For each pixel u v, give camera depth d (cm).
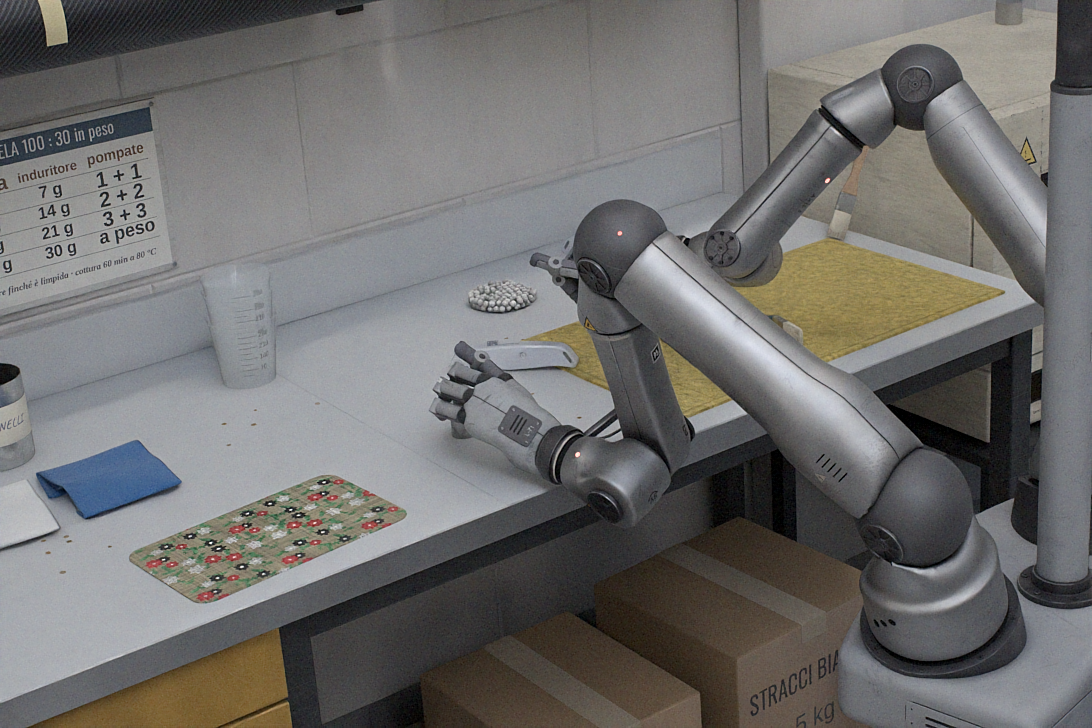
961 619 181.0
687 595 273.3
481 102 276.3
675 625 265.8
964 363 251.5
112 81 241.9
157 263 251.4
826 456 177.5
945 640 182.2
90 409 240.4
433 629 296.9
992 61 289.8
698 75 299.2
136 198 247.2
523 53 278.4
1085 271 182.9
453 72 272.0
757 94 301.4
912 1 323.0
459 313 262.8
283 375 246.3
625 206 184.1
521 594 305.9
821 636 266.9
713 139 301.7
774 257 225.7
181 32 215.7
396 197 271.9
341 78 261.5
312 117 260.4
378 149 268.0
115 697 185.1
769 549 284.4
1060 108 178.1
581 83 286.1
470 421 208.7
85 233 244.3
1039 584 196.8
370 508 207.8
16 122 236.2
